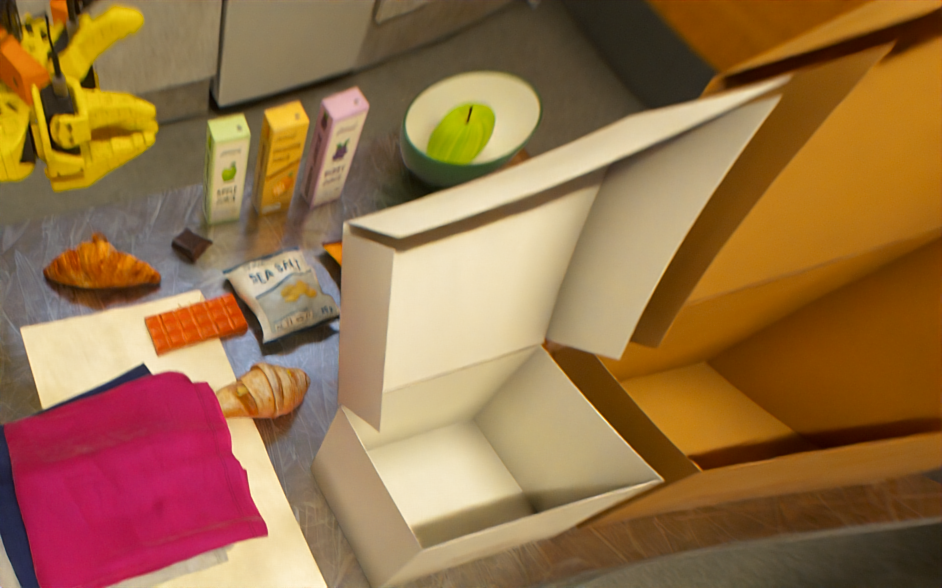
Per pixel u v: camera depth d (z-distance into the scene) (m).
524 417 0.639
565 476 0.614
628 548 0.644
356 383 0.523
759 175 0.485
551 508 0.643
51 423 0.685
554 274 0.557
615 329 0.533
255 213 0.868
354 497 0.599
